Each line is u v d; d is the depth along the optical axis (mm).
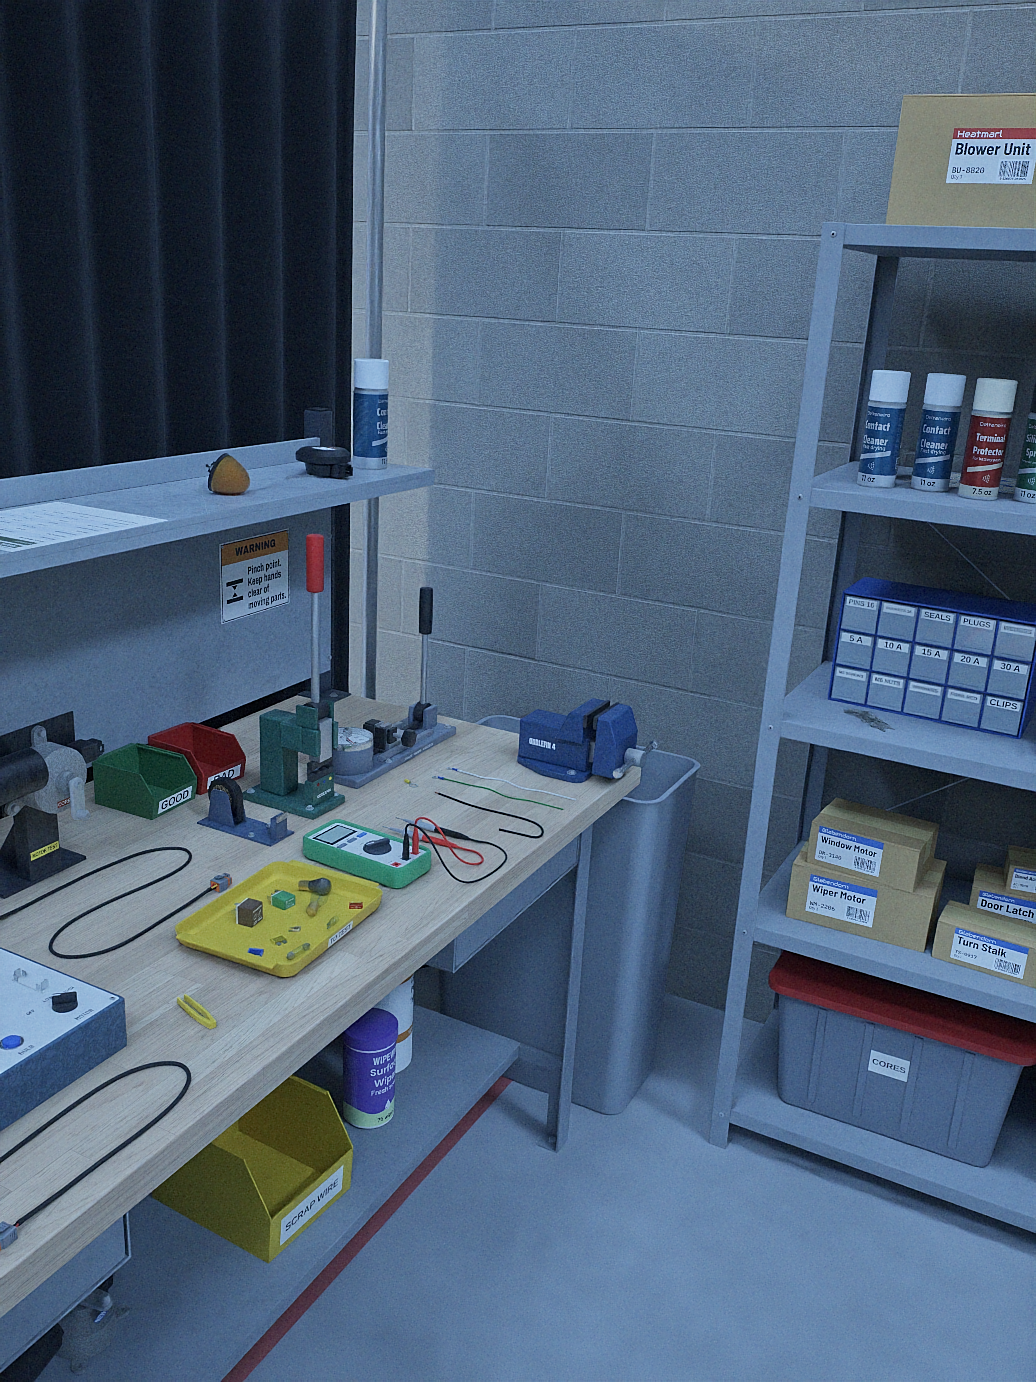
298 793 2057
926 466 2151
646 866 2443
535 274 2795
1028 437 2071
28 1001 1359
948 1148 2422
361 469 2307
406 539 3151
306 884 1745
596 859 2474
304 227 2527
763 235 2534
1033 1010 2182
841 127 2411
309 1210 2019
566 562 2949
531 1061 2540
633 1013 2574
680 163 2576
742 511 2709
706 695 2866
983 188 1949
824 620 2685
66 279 1996
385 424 2300
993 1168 2410
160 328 2195
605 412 2802
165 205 2212
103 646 2001
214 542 2191
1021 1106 2602
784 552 2177
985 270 2356
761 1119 2517
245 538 2261
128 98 2038
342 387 2780
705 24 2481
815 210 2474
